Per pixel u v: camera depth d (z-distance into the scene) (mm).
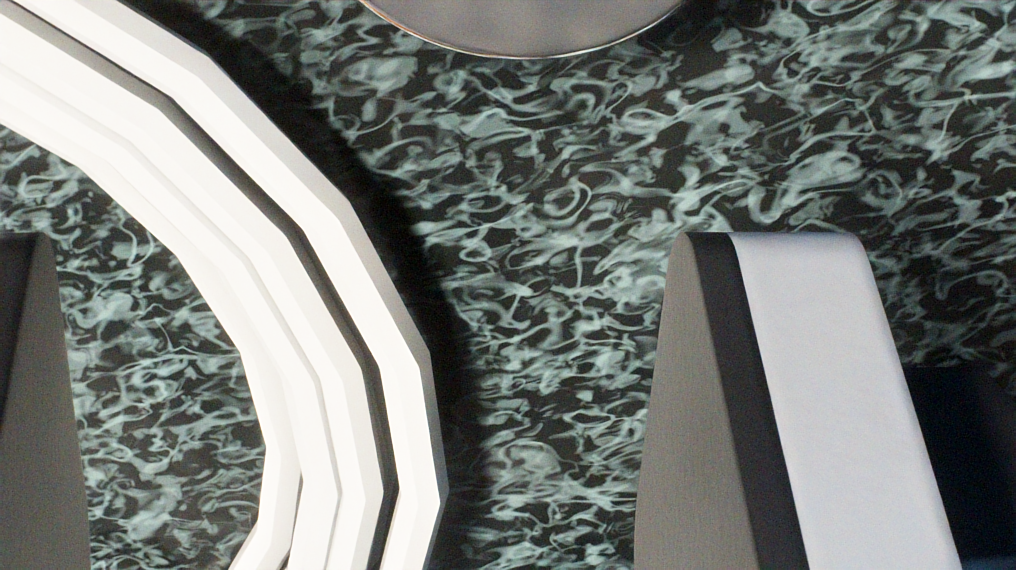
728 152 177
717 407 69
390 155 180
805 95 172
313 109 177
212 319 194
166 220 180
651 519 84
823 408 67
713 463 70
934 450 72
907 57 169
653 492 83
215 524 214
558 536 212
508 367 196
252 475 209
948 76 170
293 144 170
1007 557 68
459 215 184
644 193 181
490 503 209
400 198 183
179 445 206
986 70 169
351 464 193
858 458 66
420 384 186
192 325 195
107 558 219
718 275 72
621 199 181
